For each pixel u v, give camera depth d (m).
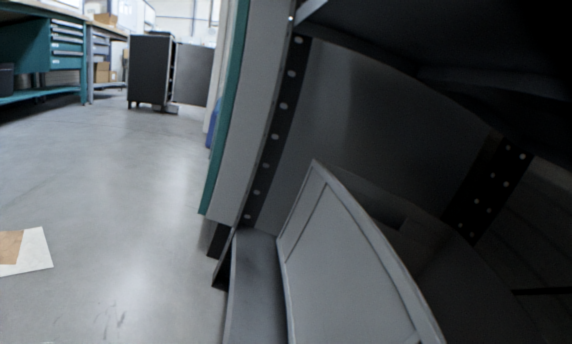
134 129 1.502
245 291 0.312
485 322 0.094
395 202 0.210
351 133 0.256
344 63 0.198
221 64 1.078
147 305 0.482
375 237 0.126
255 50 0.266
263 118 0.332
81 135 1.369
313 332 0.195
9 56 1.729
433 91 0.124
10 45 1.653
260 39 0.250
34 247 0.613
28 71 1.772
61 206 0.754
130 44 1.711
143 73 1.855
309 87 0.256
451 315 0.151
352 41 0.153
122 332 0.442
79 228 0.668
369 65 0.175
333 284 0.181
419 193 0.221
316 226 0.238
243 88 0.318
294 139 0.323
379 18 0.083
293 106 0.263
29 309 0.483
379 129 0.220
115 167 0.981
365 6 0.080
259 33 0.244
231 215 0.481
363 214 0.145
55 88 2.067
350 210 0.165
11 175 0.950
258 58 0.272
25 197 0.805
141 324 0.452
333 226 0.198
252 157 0.386
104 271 0.551
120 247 0.608
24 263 0.573
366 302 0.128
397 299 0.096
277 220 0.430
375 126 0.223
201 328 0.439
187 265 0.559
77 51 1.857
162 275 0.538
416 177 0.213
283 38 0.230
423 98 0.142
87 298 0.499
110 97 2.978
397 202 0.207
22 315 0.474
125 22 3.644
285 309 0.286
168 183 0.876
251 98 0.322
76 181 0.883
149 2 5.649
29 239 0.637
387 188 0.260
